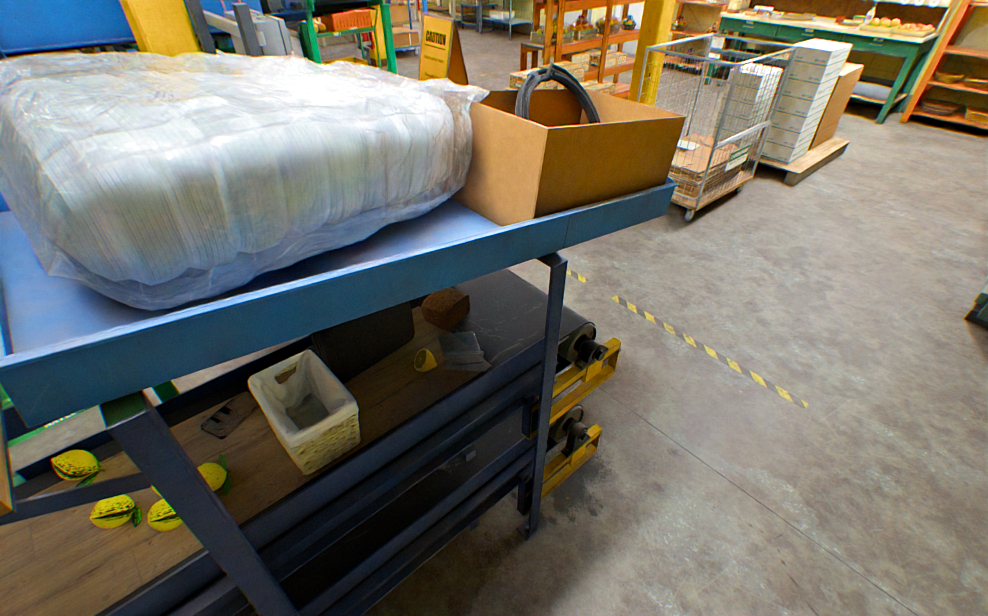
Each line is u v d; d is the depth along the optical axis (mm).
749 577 1688
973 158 4792
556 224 1008
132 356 562
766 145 4316
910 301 2946
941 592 1658
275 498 1018
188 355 607
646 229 3600
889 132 5369
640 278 3102
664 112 1222
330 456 1079
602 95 1340
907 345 2636
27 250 768
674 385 2386
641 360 2520
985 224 3726
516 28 9850
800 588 1662
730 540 1789
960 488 1967
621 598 1631
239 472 1065
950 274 3181
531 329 1453
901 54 5214
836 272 3183
